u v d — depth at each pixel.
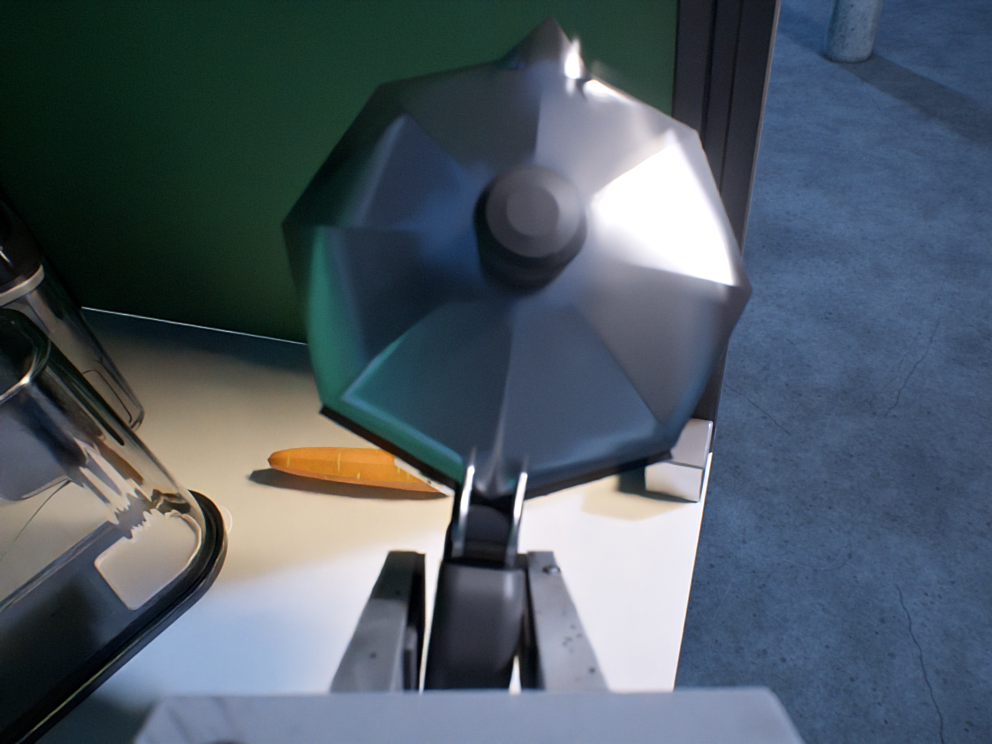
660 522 0.442
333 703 0.077
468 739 0.073
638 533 0.438
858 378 1.561
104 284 0.635
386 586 0.135
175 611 0.418
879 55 2.716
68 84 0.480
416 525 0.460
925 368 1.561
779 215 2.030
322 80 0.414
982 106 2.357
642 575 0.418
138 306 0.642
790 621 1.193
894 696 1.091
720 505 1.369
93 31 0.442
